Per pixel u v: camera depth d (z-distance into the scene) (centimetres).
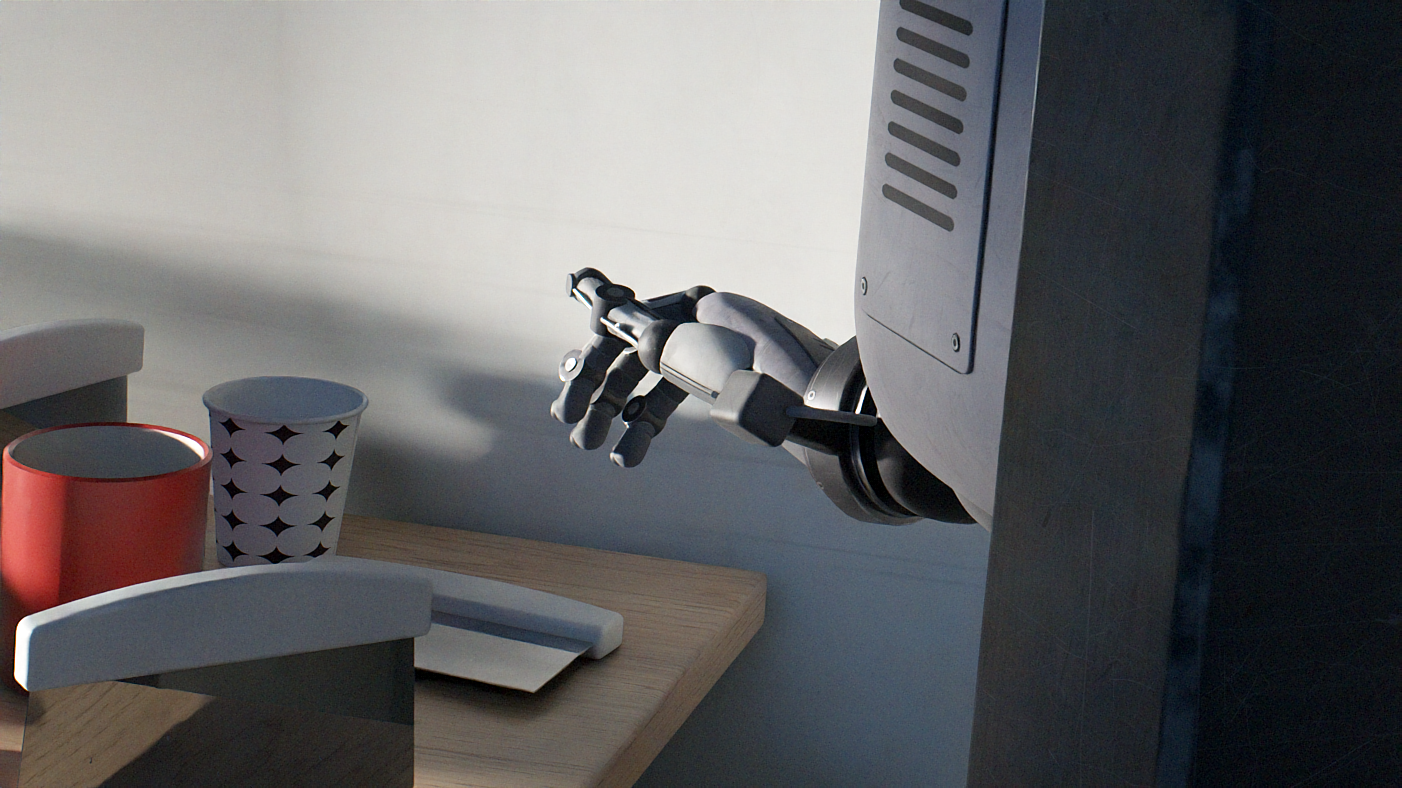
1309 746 60.5
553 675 129.4
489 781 120.1
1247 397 58.3
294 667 114.6
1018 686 64.2
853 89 146.4
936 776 150.4
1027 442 64.0
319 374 151.1
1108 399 61.1
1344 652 60.5
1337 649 60.4
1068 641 62.4
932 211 75.1
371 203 149.7
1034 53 71.0
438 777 119.9
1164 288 59.3
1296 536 59.4
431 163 149.1
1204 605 58.6
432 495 151.3
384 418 151.1
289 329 151.0
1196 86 58.5
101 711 110.2
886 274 77.3
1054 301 63.1
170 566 123.5
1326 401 59.2
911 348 76.6
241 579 112.1
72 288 152.0
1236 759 59.6
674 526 150.2
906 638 149.6
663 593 143.1
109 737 110.6
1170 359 59.1
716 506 149.8
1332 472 59.6
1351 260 59.0
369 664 116.6
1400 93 58.9
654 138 147.8
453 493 151.2
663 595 142.8
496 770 121.2
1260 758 59.9
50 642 107.9
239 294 151.1
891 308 77.1
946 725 150.0
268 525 139.3
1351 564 60.3
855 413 95.7
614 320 107.0
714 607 142.0
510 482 150.8
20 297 152.3
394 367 150.7
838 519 149.2
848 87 146.4
